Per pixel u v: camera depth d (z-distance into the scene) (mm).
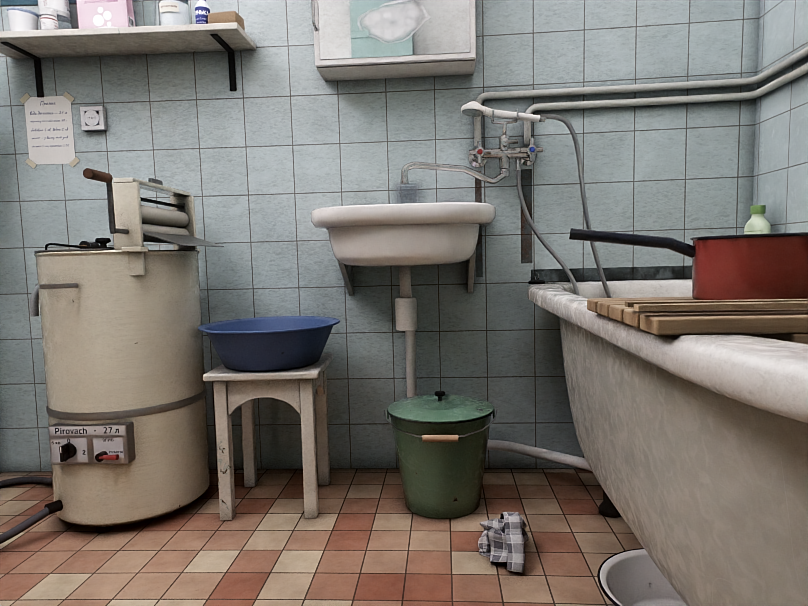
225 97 1859
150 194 1901
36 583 1304
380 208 1439
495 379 1878
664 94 1772
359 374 1906
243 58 1845
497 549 1326
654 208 1801
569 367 1399
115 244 1479
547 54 1784
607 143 1794
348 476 1868
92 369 1477
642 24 1760
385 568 1312
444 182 1836
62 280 1467
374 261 1505
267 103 1852
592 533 1453
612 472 1099
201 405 1682
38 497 1783
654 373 814
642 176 1796
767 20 1697
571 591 1208
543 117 1722
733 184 1781
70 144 1902
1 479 1947
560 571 1284
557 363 1860
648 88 1752
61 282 1468
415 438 1520
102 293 1465
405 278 1618
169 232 1652
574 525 1497
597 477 1276
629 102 1757
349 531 1493
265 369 1528
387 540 1440
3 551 1456
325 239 1876
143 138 1887
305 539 1458
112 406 1490
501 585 1235
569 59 1781
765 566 626
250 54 1843
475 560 1337
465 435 1488
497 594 1203
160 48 1814
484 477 1830
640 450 902
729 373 506
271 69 1842
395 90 1823
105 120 1883
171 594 1239
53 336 1497
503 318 1860
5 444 2005
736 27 1744
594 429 1195
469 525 1509
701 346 559
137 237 1473
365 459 1928
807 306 609
